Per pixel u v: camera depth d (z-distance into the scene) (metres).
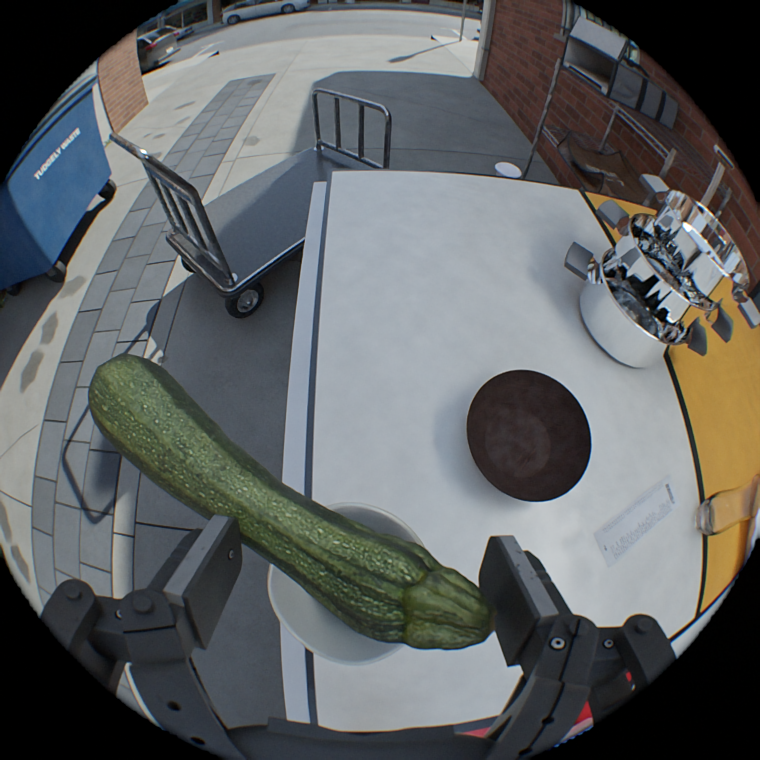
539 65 2.026
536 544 0.395
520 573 0.079
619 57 0.709
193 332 1.562
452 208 0.682
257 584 1.084
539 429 0.465
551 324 0.552
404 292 0.572
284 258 1.410
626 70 0.763
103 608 0.051
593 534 0.396
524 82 2.371
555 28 1.527
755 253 0.700
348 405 0.480
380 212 0.668
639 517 0.401
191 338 1.547
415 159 2.277
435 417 0.474
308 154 1.793
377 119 2.610
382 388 0.493
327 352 0.517
